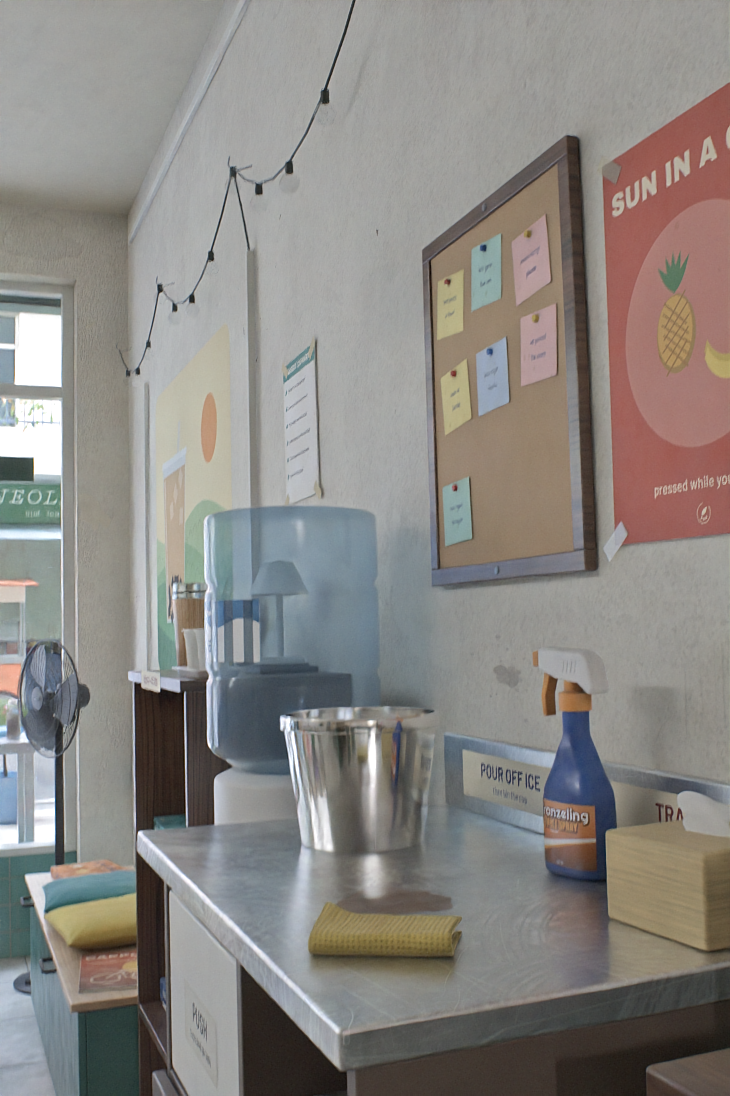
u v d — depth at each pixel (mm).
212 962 1143
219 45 2848
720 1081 607
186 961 1265
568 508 1252
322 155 2112
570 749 1079
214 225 2953
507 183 1380
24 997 3615
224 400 2831
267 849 1249
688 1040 776
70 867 3481
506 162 1420
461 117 1544
